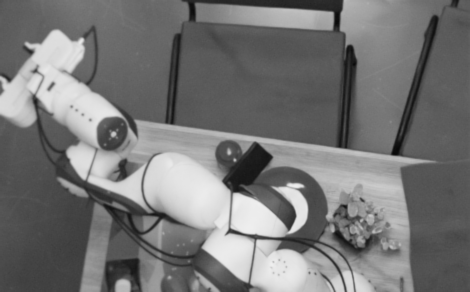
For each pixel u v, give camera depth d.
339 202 3.103
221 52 3.466
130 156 3.123
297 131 3.428
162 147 3.127
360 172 3.116
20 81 2.696
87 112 2.566
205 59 3.462
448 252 3.077
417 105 3.441
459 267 3.073
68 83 2.623
